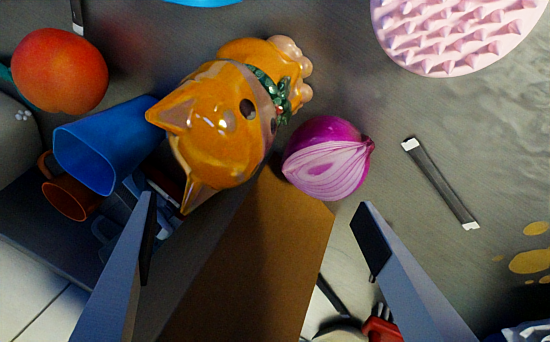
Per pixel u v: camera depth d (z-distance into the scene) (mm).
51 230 500
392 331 387
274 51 237
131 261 100
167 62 305
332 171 254
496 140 239
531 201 258
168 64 306
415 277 123
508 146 239
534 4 139
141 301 270
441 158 264
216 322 220
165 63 307
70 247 496
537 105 216
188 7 264
